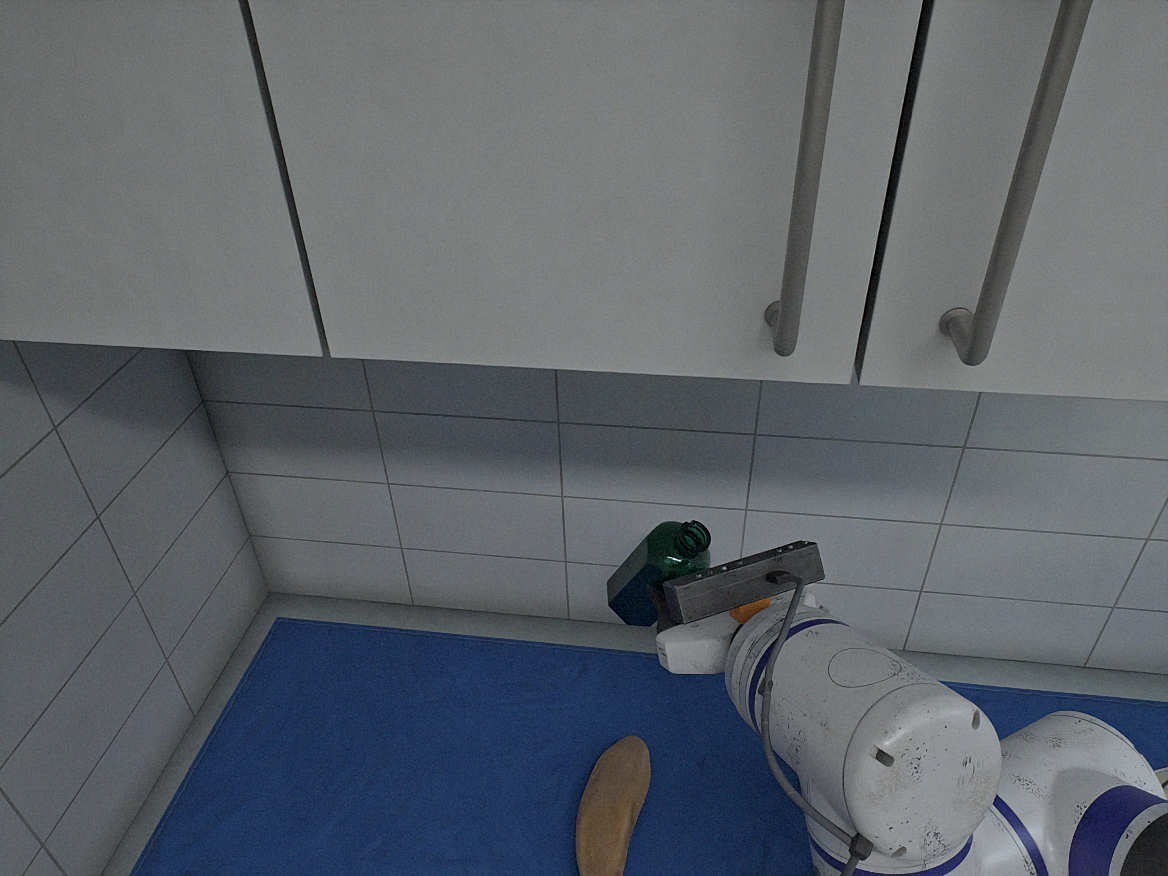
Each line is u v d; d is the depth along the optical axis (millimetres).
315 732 927
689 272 417
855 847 468
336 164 410
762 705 543
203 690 961
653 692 958
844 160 375
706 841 817
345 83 387
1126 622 923
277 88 393
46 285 477
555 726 925
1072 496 837
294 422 924
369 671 992
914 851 473
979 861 522
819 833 520
